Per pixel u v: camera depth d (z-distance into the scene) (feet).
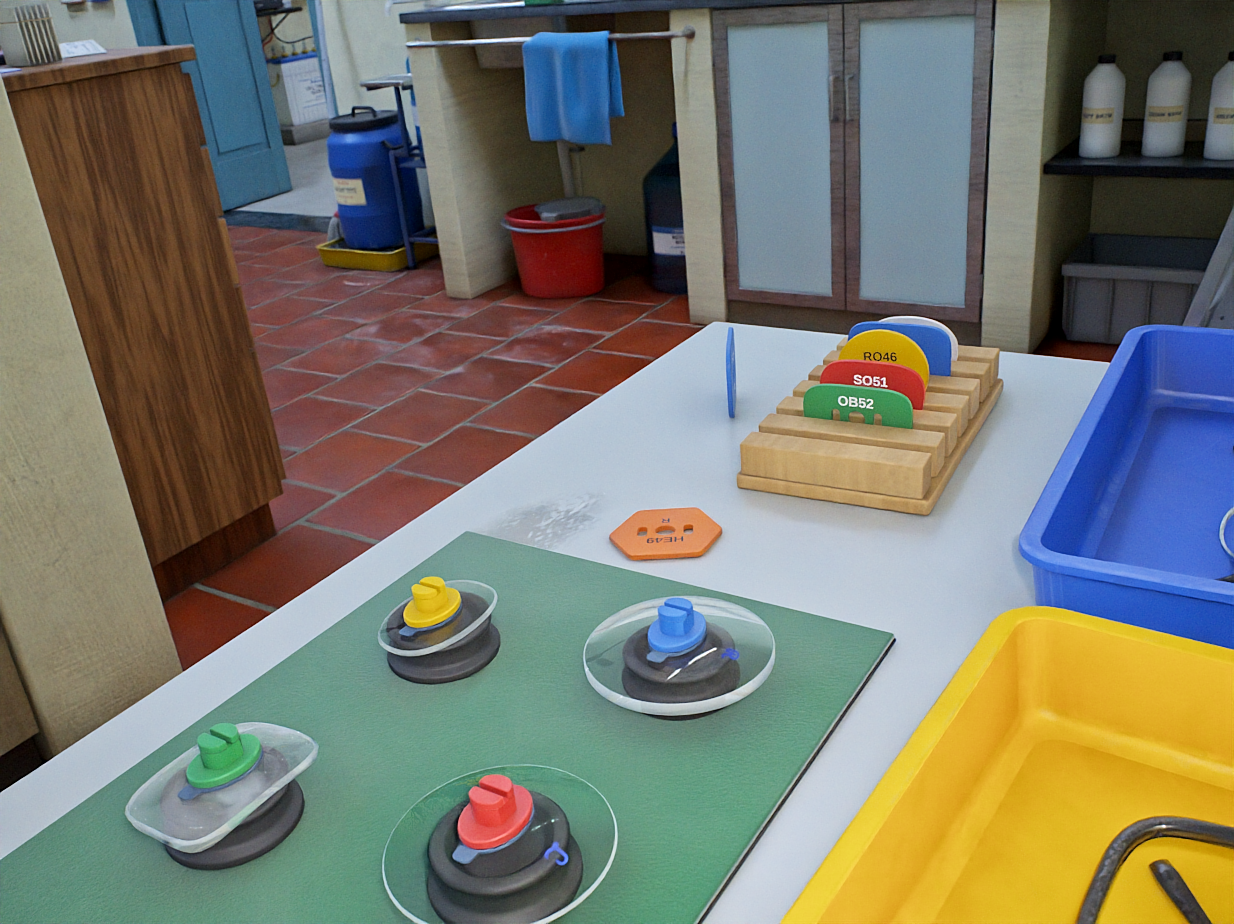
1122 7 9.549
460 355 10.543
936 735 1.013
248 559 7.342
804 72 9.244
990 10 8.306
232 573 7.194
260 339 11.550
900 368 1.780
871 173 9.287
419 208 13.774
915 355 1.838
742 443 1.731
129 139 6.240
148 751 1.313
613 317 11.142
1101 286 9.139
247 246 15.336
